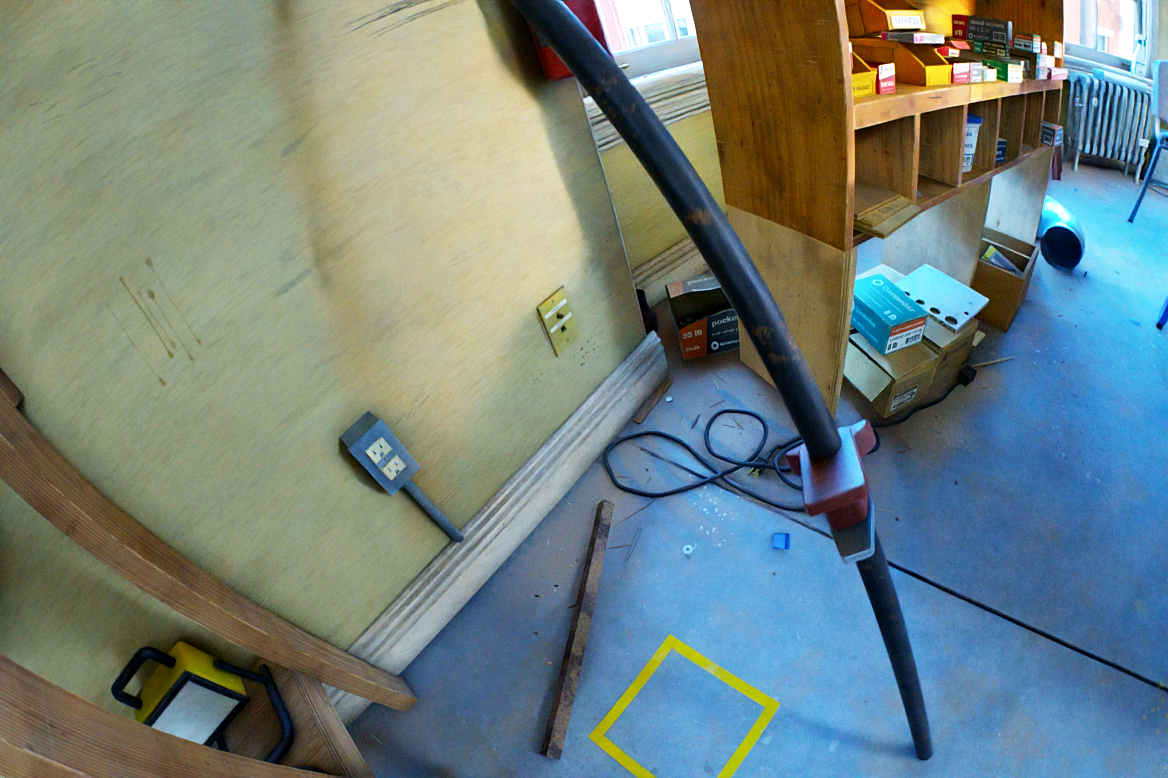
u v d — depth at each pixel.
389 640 0.714
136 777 0.131
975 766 0.356
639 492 0.896
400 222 0.534
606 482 0.949
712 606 0.696
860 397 0.885
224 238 0.379
